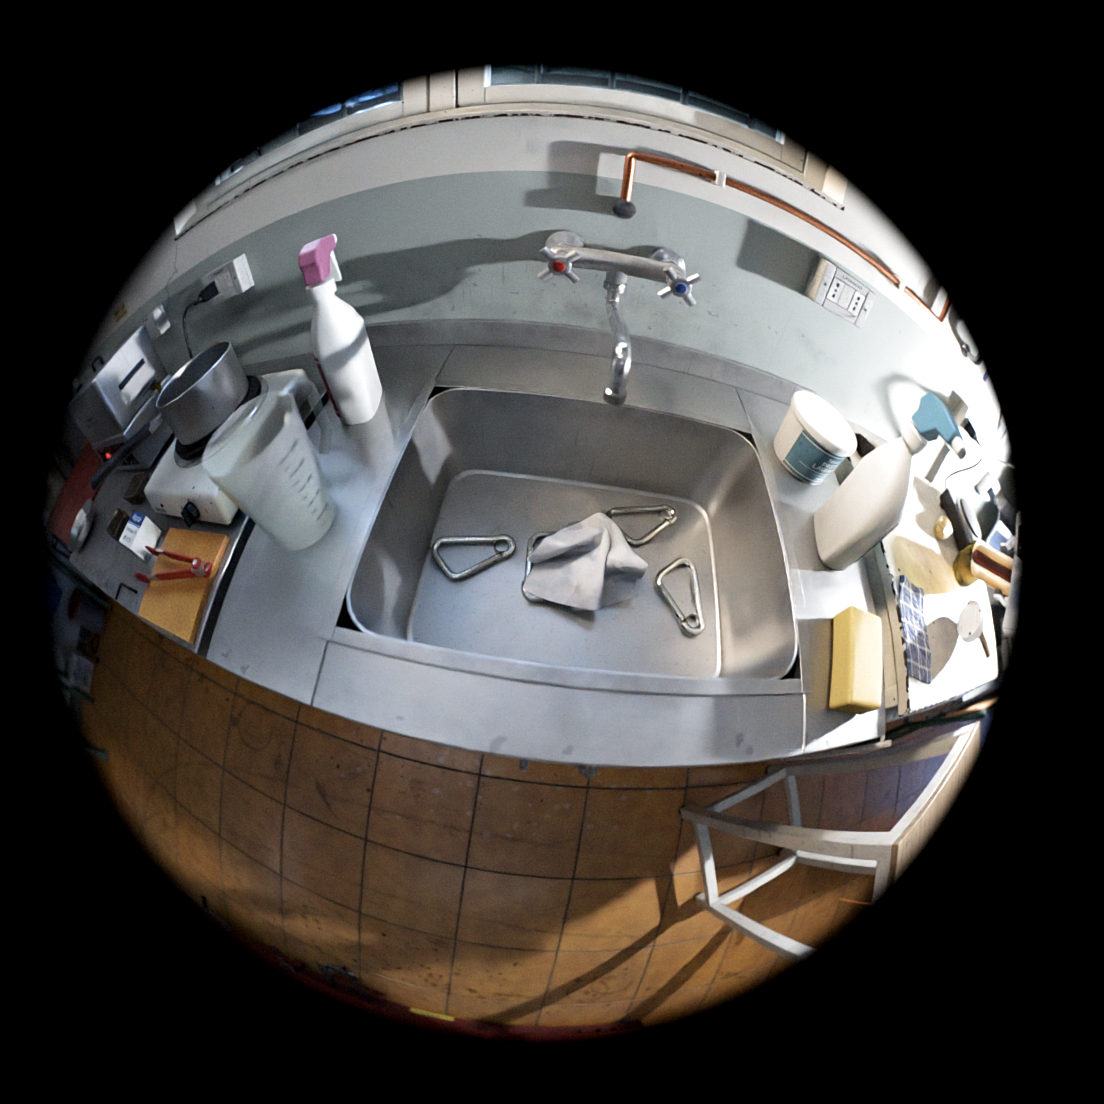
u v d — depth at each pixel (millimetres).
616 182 295
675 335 508
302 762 965
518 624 519
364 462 436
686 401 515
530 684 317
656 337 520
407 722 295
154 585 325
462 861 855
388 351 569
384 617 434
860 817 792
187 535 366
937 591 342
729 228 313
